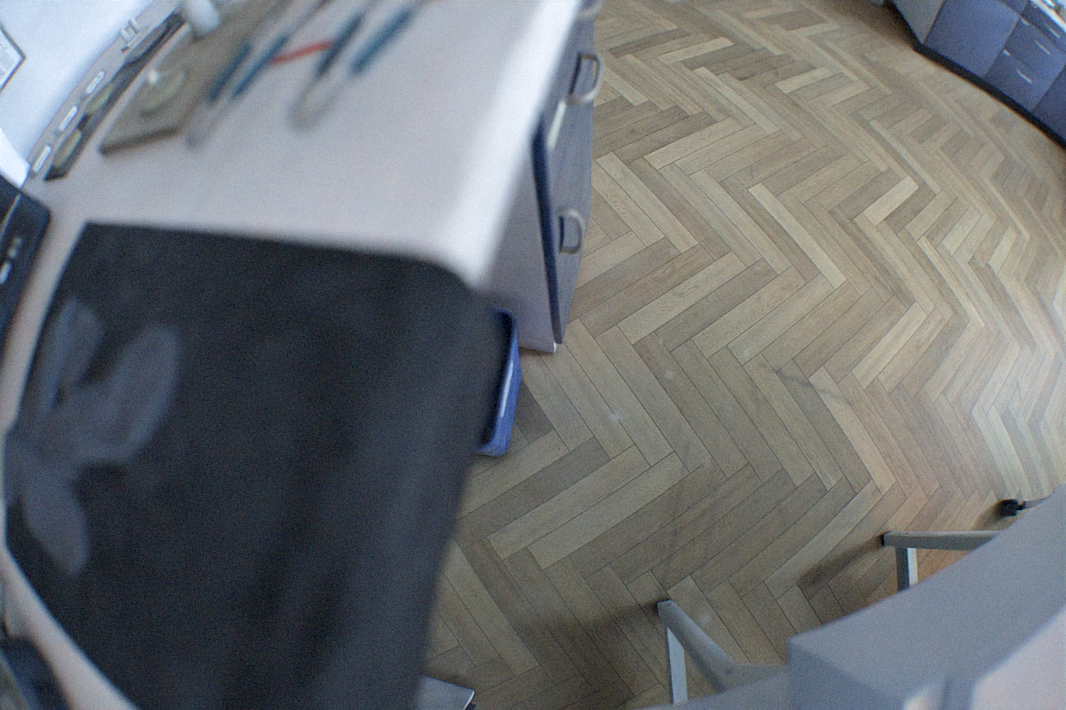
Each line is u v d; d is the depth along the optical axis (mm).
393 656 198
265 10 338
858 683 239
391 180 243
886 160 1377
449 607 1002
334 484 187
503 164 263
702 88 1517
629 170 1389
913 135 1428
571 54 539
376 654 178
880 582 913
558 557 1032
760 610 939
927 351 1119
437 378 219
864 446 1051
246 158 266
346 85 232
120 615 161
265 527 181
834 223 1288
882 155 1386
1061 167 1392
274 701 150
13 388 225
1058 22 722
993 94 1566
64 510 180
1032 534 300
